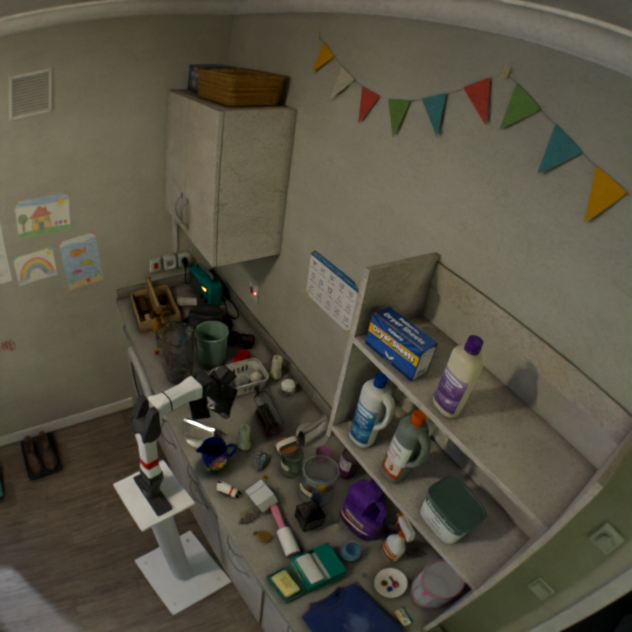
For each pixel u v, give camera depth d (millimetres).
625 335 763
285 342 2102
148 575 1933
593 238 782
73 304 2210
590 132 708
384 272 1075
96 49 1494
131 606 1764
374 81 1183
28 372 2233
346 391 1300
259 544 1379
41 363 2264
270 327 2201
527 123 831
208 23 1720
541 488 819
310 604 1212
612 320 786
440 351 1163
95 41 1465
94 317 2344
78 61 1479
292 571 1311
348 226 1486
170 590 1892
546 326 943
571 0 479
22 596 1576
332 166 1470
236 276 2413
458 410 950
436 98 1015
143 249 2304
